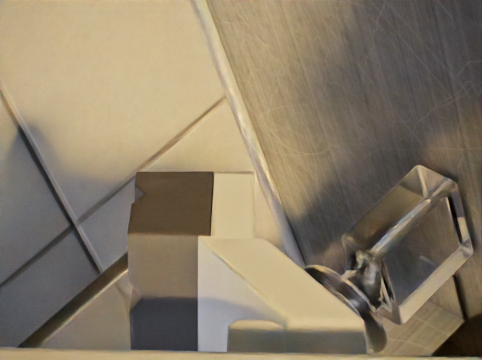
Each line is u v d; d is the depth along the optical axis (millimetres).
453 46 396
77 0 472
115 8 485
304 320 127
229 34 508
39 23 464
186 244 143
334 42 450
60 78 480
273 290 132
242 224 144
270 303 130
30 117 478
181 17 509
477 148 426
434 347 511
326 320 127
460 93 411
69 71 482
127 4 488
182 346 150
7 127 472
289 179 559
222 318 141
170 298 147
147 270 145
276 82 505
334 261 582
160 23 503
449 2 383
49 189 497
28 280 507
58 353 110
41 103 479
